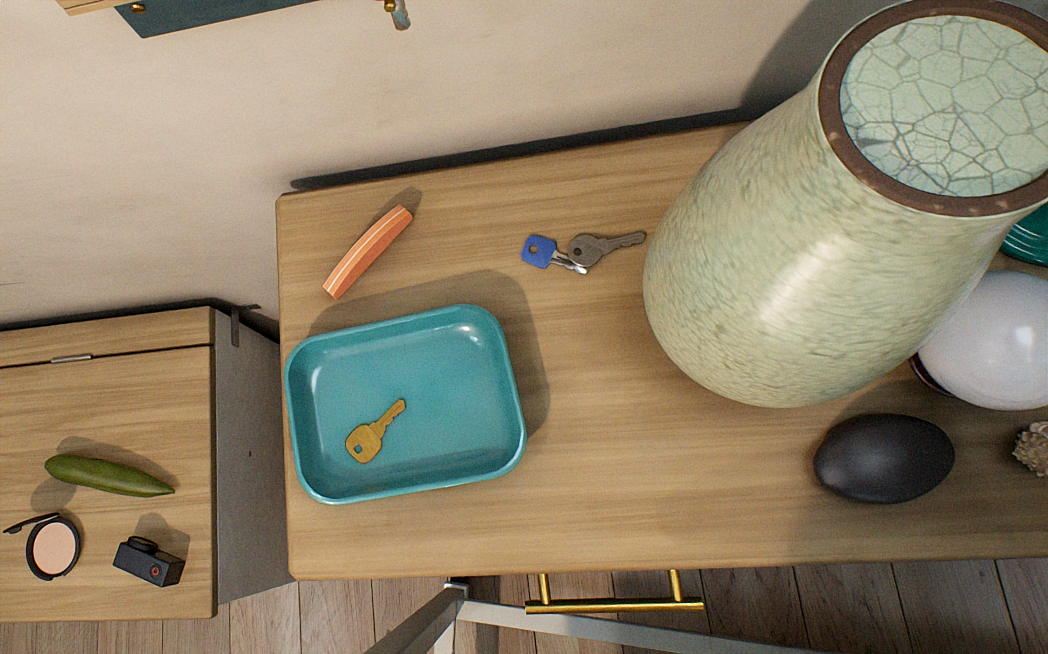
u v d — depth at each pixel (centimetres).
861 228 28.0
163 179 69.3
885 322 32.9
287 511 61.7
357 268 63.3
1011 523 48.8
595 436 56.6
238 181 70.5
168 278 97.6
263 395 120.2
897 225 26.6
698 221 38.3
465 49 52.0
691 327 42.5
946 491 50.2
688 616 120.3
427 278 63.2
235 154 65.3
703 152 60.0
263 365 122.0
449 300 62.2
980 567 112.4
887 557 50.3
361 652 131.5
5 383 109.6
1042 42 25.7
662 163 60.6
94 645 144.1
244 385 113.0
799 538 51.6
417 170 70.2
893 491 48.8
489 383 59.0
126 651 142.2
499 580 128.8
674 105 61.0
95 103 56.2
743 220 34.1
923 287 30.4
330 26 48.8
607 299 59.0
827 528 51.3
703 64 55.4
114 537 99.1
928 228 26.1
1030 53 25.9
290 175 69.9
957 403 51.3
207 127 60.5
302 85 55.3
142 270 94.0
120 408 103.8
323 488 59.2
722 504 53.3
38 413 106.9
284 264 66.9
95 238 82.7
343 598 134.6
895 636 112.8
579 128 63.9
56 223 78.0
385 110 59.4
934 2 26.8
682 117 63.0
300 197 68.2
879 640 113.2
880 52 27.2
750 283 35.3
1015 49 26.1
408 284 63.5
